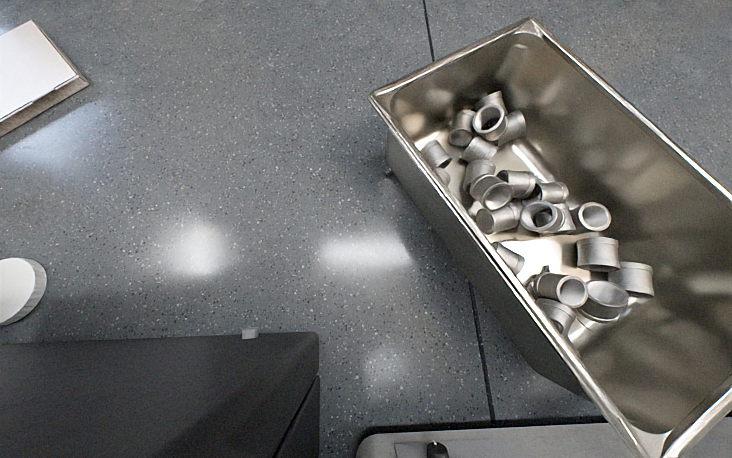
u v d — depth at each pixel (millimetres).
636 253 390
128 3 593
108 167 463
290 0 597
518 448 262
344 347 373
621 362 311
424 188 349
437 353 371
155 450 80
